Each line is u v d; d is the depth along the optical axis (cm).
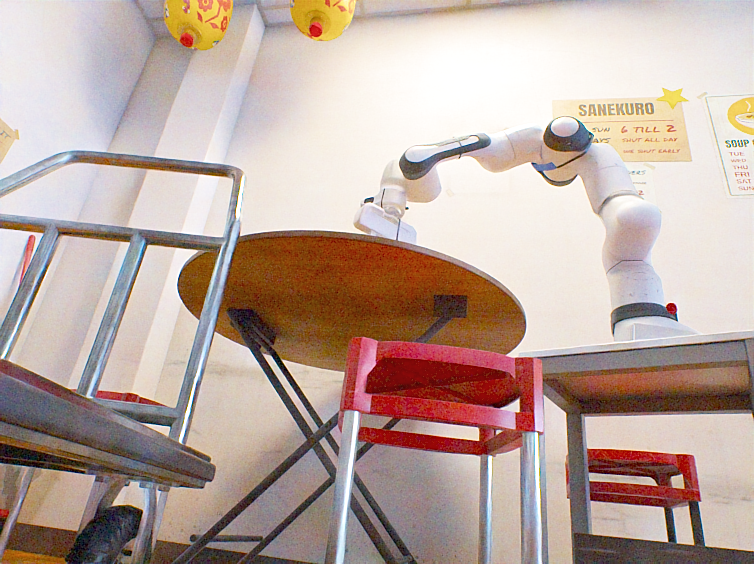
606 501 146.9
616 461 136.9
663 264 193.9
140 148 276.0
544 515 92.9
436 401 69.4
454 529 166.3
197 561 175.3
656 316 107.6
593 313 190.3
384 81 265.2
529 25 265.0
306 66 281.6
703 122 219.3
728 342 85.8
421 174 136.9
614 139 223.2
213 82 266.6
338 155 247.8
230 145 264.3
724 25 241.6
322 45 287.3
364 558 167.2
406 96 257.5
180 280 132.3
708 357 86.6
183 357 213.0
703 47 237.9
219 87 263.8
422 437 93.8
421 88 258.2
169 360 213.6
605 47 248.8
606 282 194.8
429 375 82.9
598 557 88.8
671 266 193.0
